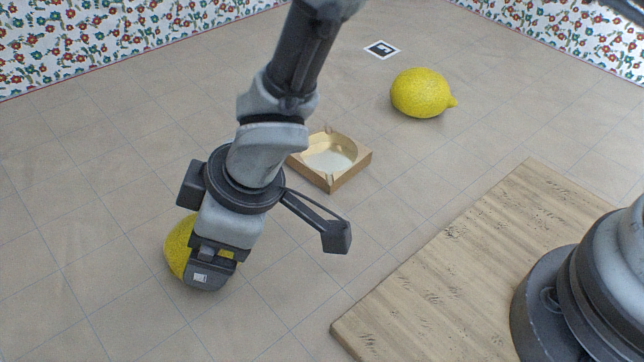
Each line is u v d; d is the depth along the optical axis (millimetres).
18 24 633
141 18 748
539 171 586
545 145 650
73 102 680
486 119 688
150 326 439
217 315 449
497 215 531
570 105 721
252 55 792
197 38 825
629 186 598
